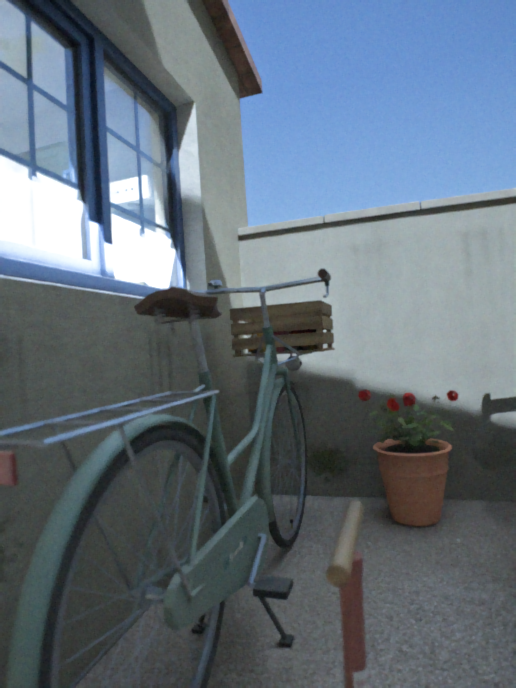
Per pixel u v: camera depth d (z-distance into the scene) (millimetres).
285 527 2068
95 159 1540
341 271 2400
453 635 1218
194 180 2107
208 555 967
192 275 2120
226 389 2254
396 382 2325
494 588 1433
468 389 2218
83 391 1238
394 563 1656
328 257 2420
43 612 573
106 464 721
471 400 2215
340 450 2421
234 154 2603
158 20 1788
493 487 2190
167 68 1844
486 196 2152
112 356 1375
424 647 1181
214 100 2346
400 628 1270
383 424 2192
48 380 1115
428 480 1914
